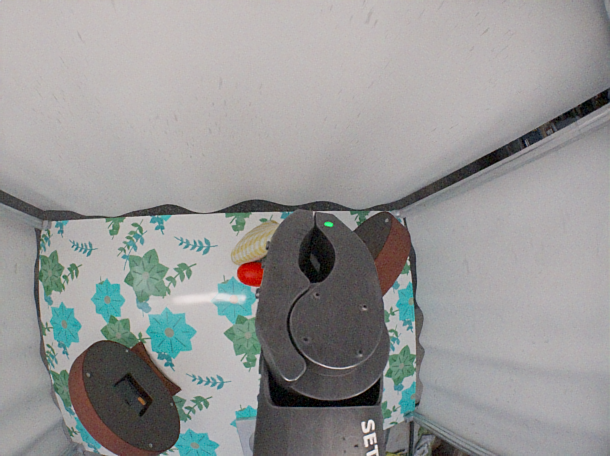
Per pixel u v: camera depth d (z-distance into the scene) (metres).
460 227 0.406
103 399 0.164
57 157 0.171
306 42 0.127
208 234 0.438
